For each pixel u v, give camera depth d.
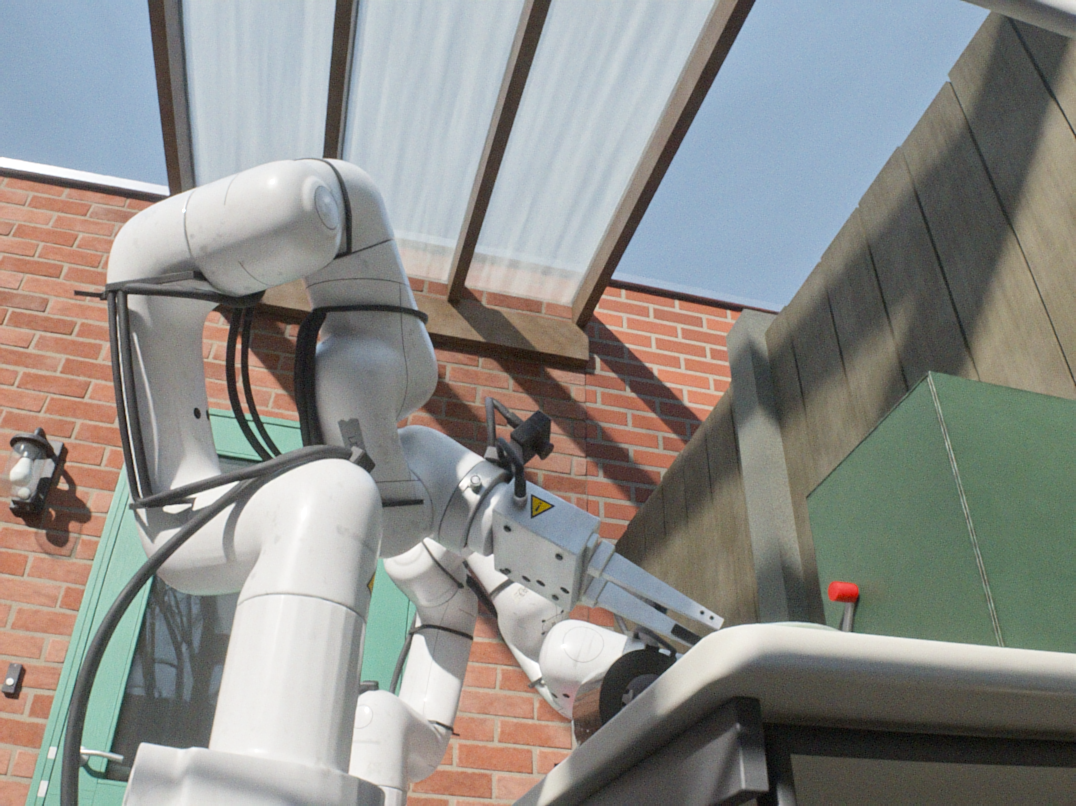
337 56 2.355
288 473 0.571
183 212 0.590
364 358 0.654
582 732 0.807
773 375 1.877
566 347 3.281
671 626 0.696
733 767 0.467
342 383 0.645
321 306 0.677
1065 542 0.618
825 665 0.460
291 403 2.919
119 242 0.609
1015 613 0.572
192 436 0.621
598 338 3.405
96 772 2.171
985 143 1.291
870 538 0.723
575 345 3.297
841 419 1.582
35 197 3.125
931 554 0.643
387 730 0.949
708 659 0.472
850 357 1.584
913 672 0.470
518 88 2.428
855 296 1.599
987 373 1.216
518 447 0.750
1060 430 0.683
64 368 2.779
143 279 0.590
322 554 0.533
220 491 0.581
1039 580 0.593
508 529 0.677
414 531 0.680
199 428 0.631
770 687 0.470
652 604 0.985
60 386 2.740
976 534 0.602
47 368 2.765
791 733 0.500
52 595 2.386
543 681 1.002
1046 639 0.566
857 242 1.620
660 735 0.547
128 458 0.577
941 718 0.518
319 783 0.445
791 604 1.584
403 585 1.062
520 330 3.272
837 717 0.515
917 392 0.692
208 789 0.420
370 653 2.528
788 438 1.767
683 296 3.637
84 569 2.450
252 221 0.570
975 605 0.587
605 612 2.778
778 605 1.611
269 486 0.566
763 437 1.785
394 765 0.936
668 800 0.542
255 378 2.937
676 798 0.531
